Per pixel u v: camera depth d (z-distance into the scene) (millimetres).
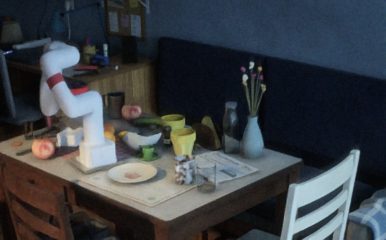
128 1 4654
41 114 4737
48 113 3132
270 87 3925
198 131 3249
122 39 4518
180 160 2912
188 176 2866
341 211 2818
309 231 3393
